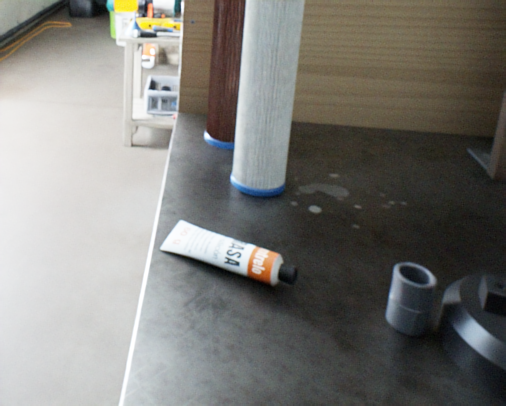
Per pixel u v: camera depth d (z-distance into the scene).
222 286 0.478
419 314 0.420
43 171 2.404
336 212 0.596
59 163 2.479
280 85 0.590
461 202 0.621
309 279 0.489
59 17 5.543
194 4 0.829
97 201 2.173
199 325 0.434
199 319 0.440
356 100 0.830
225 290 0.473
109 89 3.461
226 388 0.378
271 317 0.443
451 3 0.770
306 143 0.767
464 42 0.781
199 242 0.512
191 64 0.856
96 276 1.740
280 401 0.369
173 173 0.675
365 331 0.431
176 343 0.415
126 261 1.815
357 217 0.587
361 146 0.760
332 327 0.434
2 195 2.203
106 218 2.058
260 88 0.595
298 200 0.619
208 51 0.846
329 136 0.791
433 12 0.777
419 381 0.386
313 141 0.773
